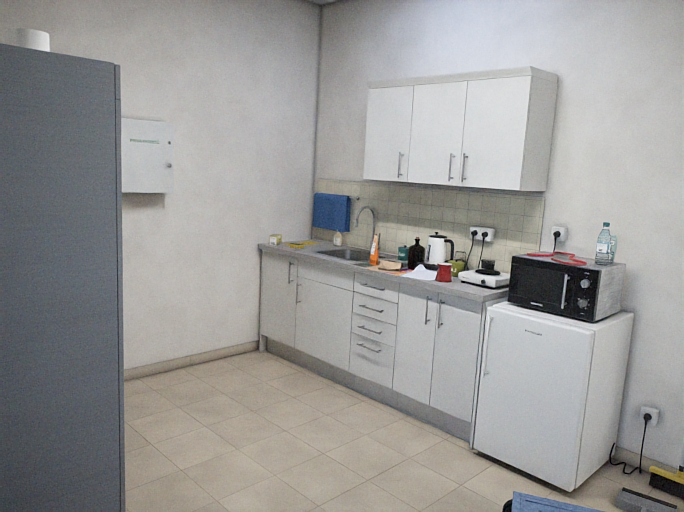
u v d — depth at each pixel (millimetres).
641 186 2887
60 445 1639
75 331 1620
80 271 1604
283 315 4246
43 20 3122
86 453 1698
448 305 3138
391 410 3547
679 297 2799
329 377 4012
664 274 2840
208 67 3877
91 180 1587
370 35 4145
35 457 1594
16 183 1455
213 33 3865
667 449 2891
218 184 4075
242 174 4209
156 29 3580
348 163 4411
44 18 3124
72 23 3228
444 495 2647
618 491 2762
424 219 3901
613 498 2699
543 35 3200
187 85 3788
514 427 2841
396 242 4101
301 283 4062
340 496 2594
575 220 3147
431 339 3242
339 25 4368
